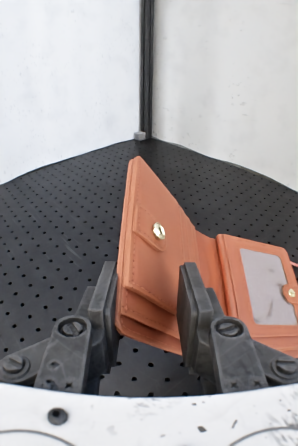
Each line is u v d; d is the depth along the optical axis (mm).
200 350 76
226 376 55
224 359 60
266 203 541
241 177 645
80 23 536
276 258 225
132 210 123
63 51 554
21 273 359
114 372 248
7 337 270
